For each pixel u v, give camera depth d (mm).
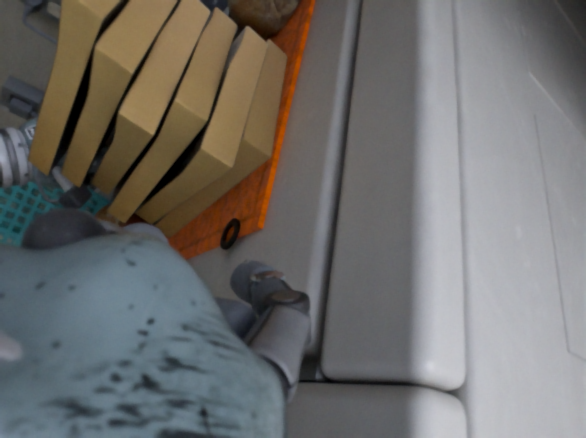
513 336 173
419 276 149
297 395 175
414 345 139
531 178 237
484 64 240
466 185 185
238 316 118
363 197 192
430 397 131
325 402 160
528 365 175
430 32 207
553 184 256
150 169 316
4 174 385
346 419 149
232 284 166
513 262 192
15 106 1142
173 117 267
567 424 184
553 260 225
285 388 87
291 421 171
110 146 306
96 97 265
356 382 161
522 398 164
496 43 265
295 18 361
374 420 139
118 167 327
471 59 229
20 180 401
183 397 54
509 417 154
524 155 240
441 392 138
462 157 192
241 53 288
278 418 71
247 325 118
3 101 1173
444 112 189
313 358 215
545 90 305
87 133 300
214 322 68
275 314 112
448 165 177
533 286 199
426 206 161
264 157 284
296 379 93
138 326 56
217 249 308
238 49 287
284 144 284
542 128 274
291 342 101
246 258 263
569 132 320
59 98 277
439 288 148
